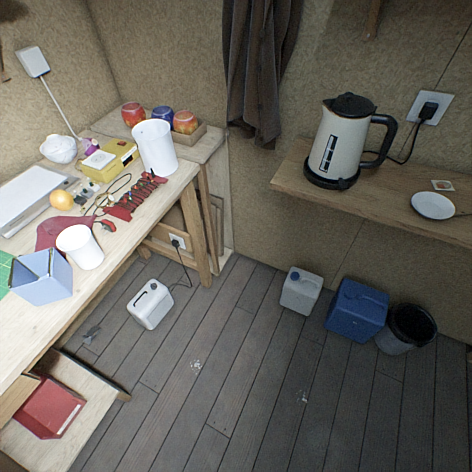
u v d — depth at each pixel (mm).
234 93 824
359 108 688
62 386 1113
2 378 588
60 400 1153
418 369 1399
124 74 1188
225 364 1440
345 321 1378
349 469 1174
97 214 873
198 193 1516
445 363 1413
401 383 1363
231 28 740
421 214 744
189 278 1619
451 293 1250
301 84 888
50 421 1110
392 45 720
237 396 1349
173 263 1834
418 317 1339
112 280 1705
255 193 1357
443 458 1191
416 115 799
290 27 768
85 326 1587
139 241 905
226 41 759
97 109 1211
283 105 966
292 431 1256
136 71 1147
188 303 1656
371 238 1227
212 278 1756
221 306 1638
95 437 1267
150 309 1422
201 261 1468
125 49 1095
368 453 1204
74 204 904
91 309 1621
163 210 909
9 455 1055
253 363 1439
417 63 724
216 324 1572
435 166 885
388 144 732
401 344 1298
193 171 997
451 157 846
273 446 1225
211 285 1725
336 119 702
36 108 994
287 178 873
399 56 729
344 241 1318
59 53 1003
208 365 1439
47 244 802
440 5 637
